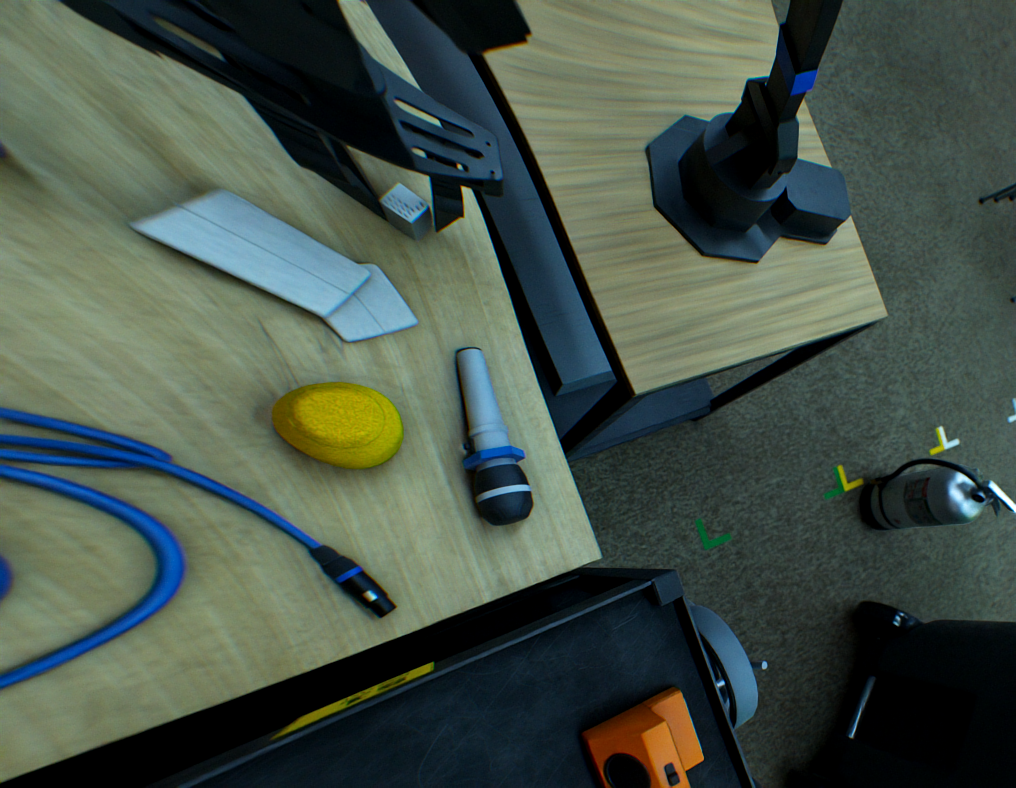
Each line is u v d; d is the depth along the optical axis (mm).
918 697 1509
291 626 457
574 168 633
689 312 703
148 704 435
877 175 2079
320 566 467
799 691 1661
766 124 597
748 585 1597
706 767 586
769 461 1678
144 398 445
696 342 704
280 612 455
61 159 458
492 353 559
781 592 1658
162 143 474
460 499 531
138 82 479
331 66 381
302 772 415
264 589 452
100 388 441
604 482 1393
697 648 578
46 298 443
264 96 408
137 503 438
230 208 467
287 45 374
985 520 2241
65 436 434
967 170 2427
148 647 435
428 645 719
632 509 1427
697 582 1509
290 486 463
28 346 437
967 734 1225
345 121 422
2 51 463
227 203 467
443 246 540
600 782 523
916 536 2008
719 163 653
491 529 545
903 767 1309
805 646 1689
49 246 448
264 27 369
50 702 426
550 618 519
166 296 457
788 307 793
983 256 2416
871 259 2012
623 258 659
